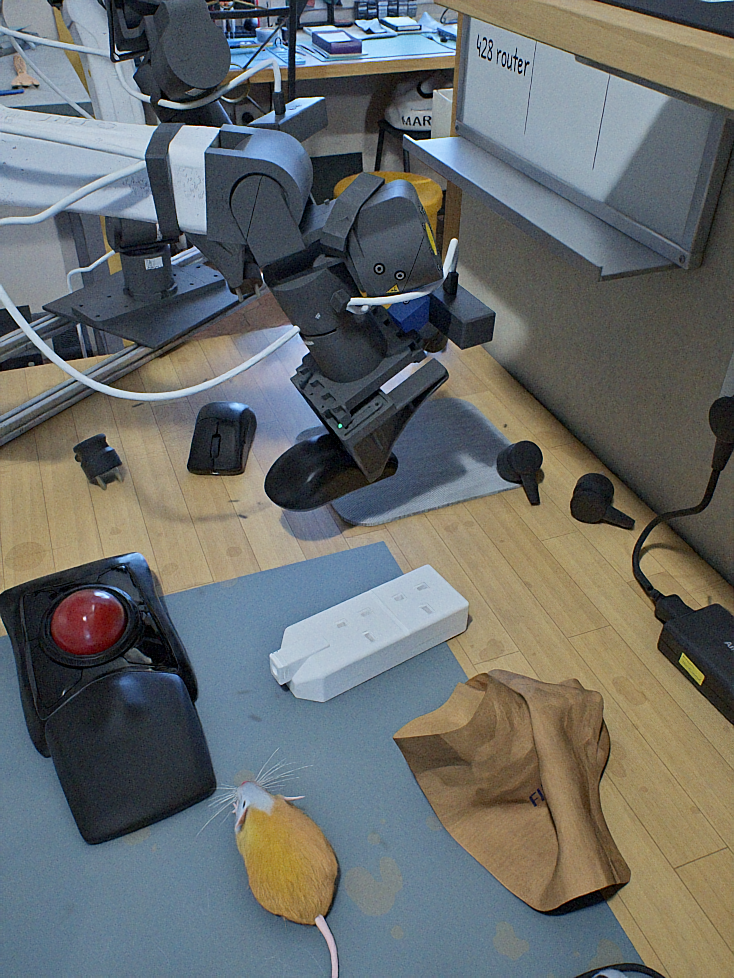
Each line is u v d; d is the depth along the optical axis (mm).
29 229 2469
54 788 582
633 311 802
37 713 608
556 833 557
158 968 491
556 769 522
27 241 2485
